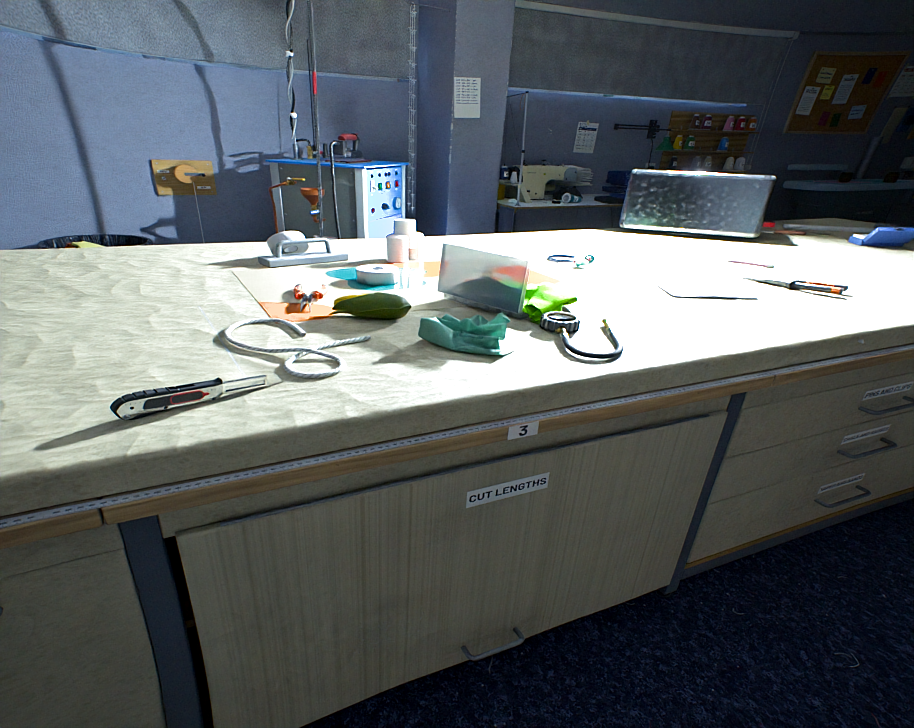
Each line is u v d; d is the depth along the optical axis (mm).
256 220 3252
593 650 1300
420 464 884
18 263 1444
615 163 4074
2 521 619
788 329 1186
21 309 1116
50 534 631
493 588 1089
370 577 931
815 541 1685
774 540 1553
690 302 1354
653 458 1107
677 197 2182
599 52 3578
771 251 2013
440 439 806
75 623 762
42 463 633
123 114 2783
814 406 1300
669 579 1371
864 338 1193
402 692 1188
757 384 1068
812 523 1605
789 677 1271
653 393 981
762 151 4601
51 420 721
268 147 3103
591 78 3635
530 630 1215
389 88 3217
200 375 862
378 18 2992
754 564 1582
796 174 4884
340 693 1042
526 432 871
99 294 1228
